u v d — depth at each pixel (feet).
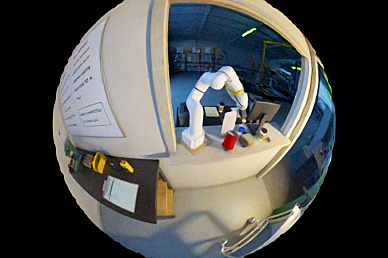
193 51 22.929
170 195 3.489
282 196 2.893
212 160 1.999
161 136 1.855
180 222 2.787
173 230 2.383
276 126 2.893
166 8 0.567
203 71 26.695
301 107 1.671
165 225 2.558
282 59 19.830
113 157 2.166
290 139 2.476
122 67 0.984
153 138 1.872
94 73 0.830
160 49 0.926
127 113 1.459
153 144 1.983
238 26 11.564
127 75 1.079
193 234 2.261
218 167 2.926
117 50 0.792
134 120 1.565
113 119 1.438
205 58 24.204
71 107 0.938
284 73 26.743
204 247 1.519
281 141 2.307
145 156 2.249
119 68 0.979
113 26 0.450
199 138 2.137
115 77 1.044
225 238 1.889
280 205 2.452
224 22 11.287
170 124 1.651
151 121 1.618
